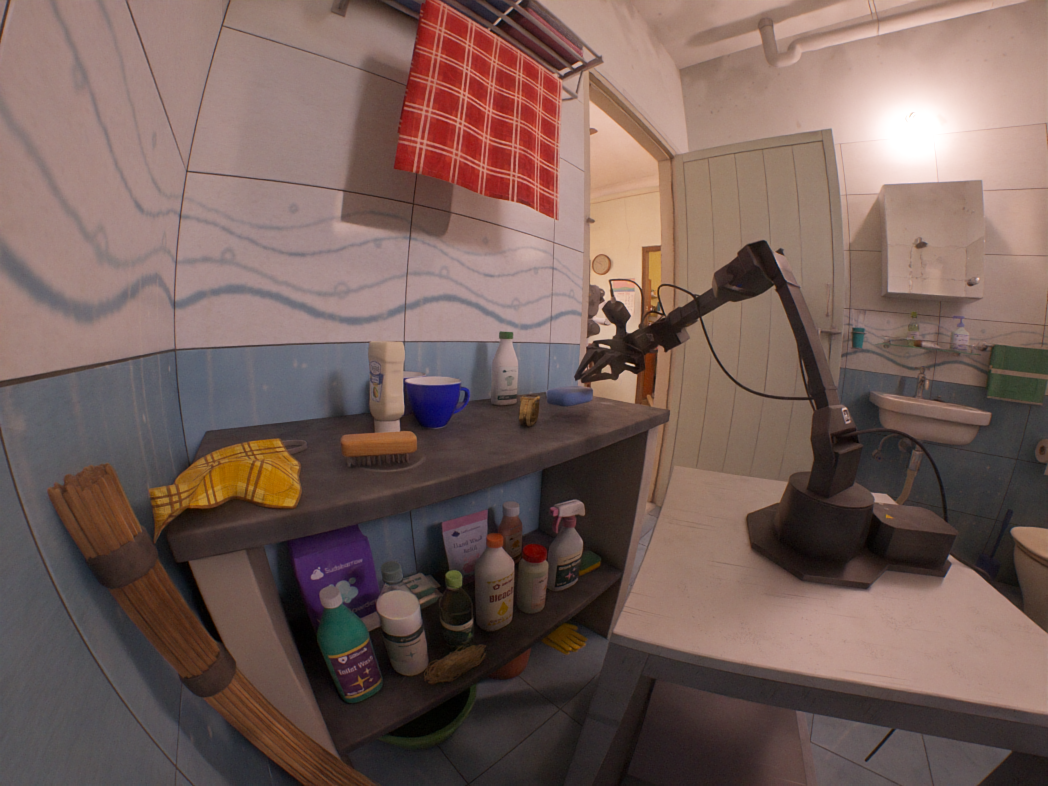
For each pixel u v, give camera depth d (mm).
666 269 1695
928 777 264
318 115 459
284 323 512
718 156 1342
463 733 564
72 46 69
